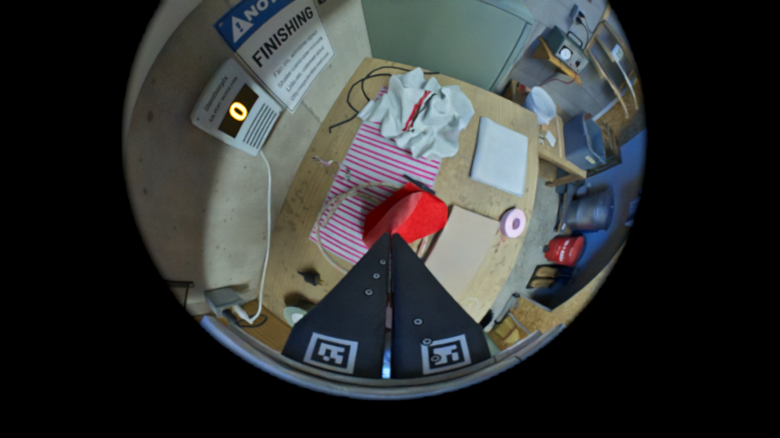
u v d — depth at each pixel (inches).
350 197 13.71
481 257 9.76
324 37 12.06
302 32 9.63
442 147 13.78
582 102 21.61
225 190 7.28
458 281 9.17
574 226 21.93
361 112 15.51
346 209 13.32
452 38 14.41
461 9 10.80
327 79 15.33
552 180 35.61
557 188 37.41
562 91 25.65
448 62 17.75
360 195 13.32
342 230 12.61
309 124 15.24
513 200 11.83
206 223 5.27
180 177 3.58
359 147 15.41
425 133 14.19
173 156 3.10
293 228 12.90
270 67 8.54
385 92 17.56
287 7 7.16
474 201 12.48
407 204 8.26
